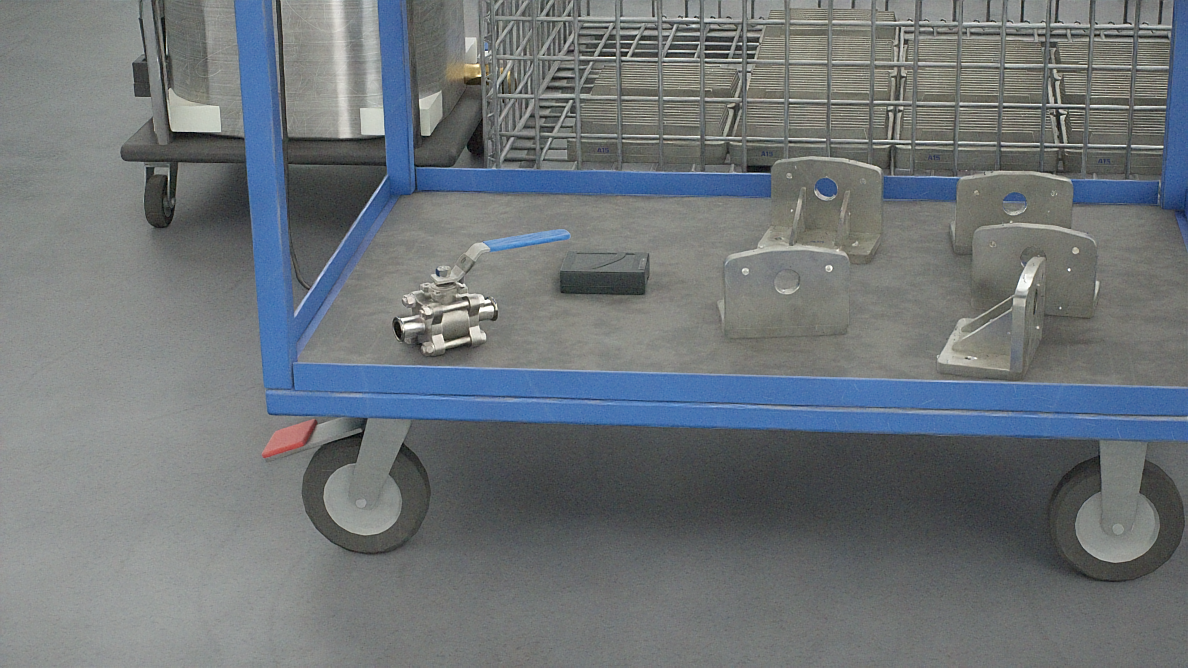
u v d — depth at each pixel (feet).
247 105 6.886
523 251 8.317
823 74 10.446
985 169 9.588
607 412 7.104
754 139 9.456
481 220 8.641
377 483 7.462
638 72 10.559
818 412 7.022
